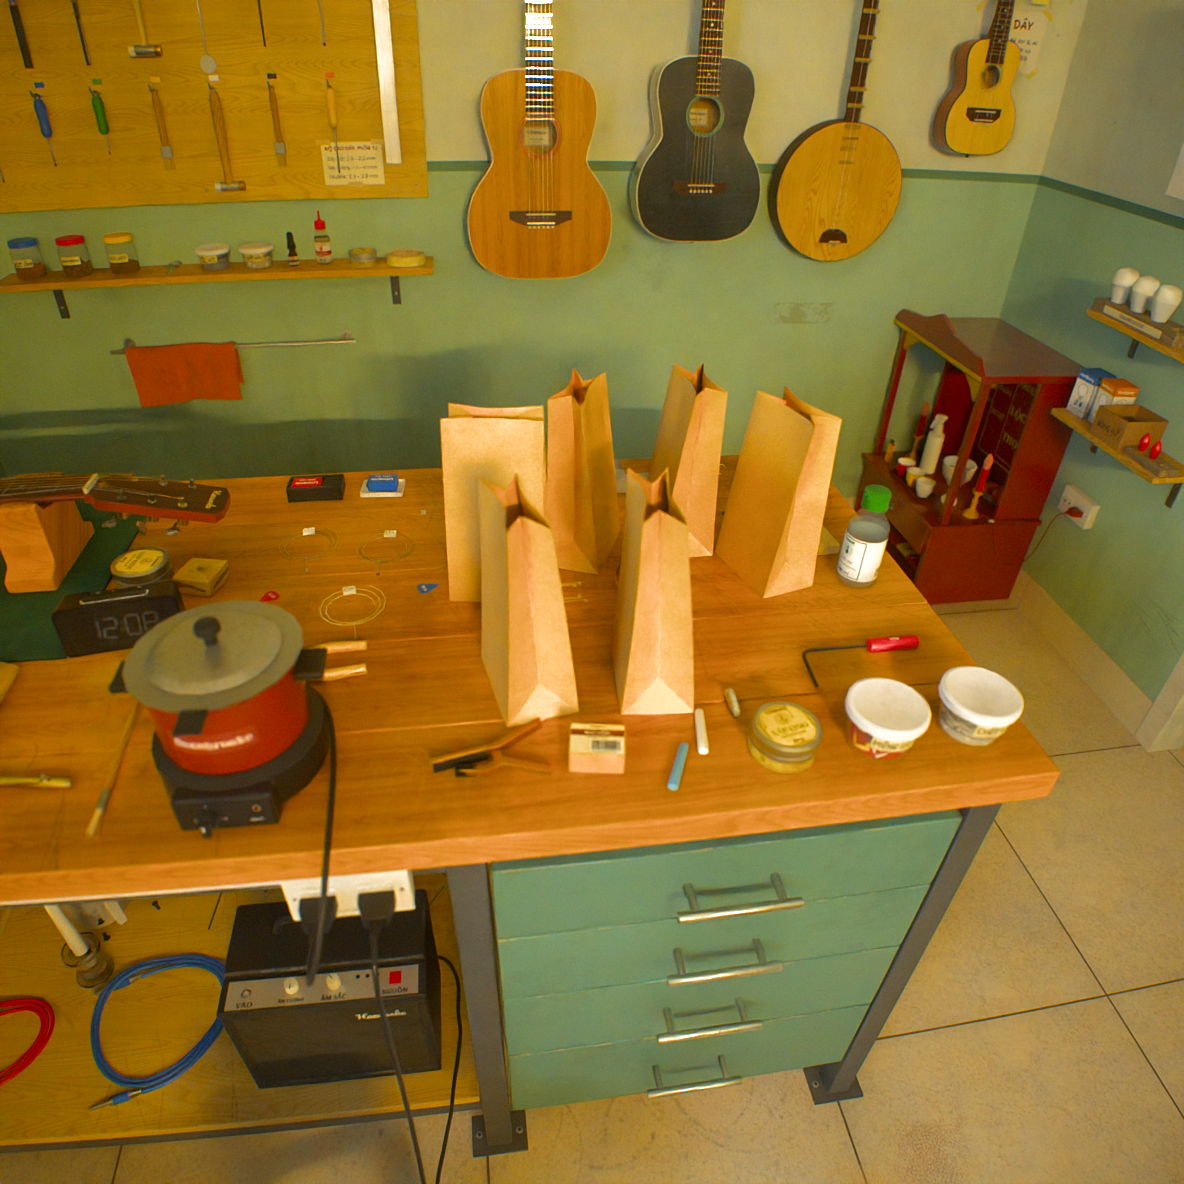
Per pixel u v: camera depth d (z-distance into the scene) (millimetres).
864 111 2083
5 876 681
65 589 1022
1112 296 1885
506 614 785
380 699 879
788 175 2074
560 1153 1256
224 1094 1131
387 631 976
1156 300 1745
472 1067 1179
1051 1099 1324
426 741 831
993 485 2437
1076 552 2230
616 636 924
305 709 764
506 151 1902
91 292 2071
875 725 788
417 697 884
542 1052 1078
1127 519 2034
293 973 1045
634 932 925
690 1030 1022
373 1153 1246
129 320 2129
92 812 741
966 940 1576
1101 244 2038
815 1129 1291
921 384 2594
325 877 702
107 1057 1163
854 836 875
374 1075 1148
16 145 1830
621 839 767
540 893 852
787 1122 1300
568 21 1875
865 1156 1256
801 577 1065
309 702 845
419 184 2029
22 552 1002
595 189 1977
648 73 1965
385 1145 1257
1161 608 1941
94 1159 1212
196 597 1022
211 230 2031
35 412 2232
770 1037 1154
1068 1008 1458
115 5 1703
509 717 843
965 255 2356
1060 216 2177
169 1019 1216
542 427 915
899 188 2130
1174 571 1894
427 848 734
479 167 2040
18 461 2308
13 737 814
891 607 1041
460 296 2228
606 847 771
